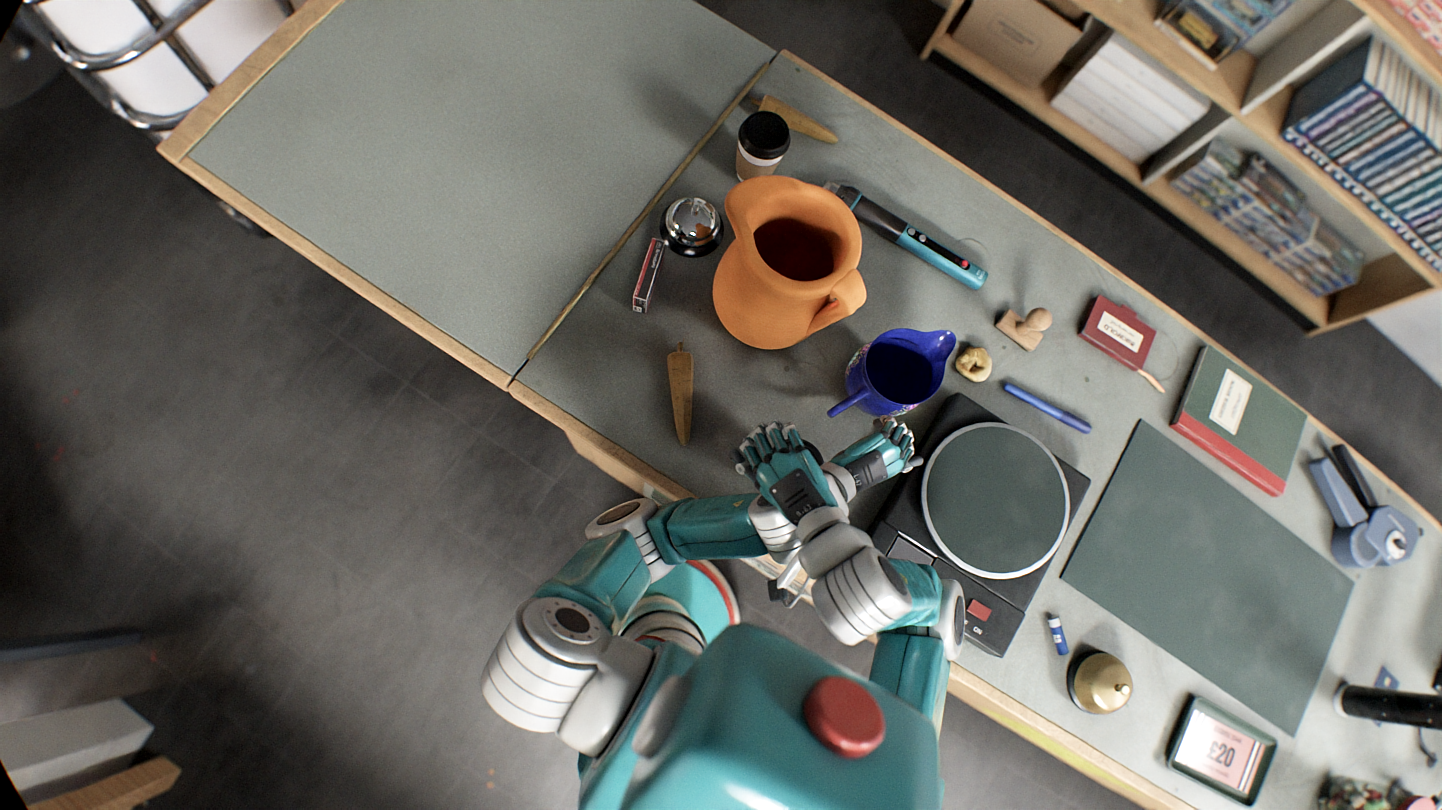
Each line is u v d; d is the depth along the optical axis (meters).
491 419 1.743
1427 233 1.641
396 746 1.552
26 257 1.631
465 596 1.647
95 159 1.715
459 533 1.675
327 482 1.651
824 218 0.753
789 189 0.730
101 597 1.506
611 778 0.480
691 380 0.874
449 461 1.707
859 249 0.721
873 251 0.974
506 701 0.512
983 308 0.981
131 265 1.677
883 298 0.961
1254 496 0.988
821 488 0.582
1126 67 1.844
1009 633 0.848
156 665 1.498
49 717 1.202
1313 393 2.150
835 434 0.910
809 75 1.020
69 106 1.731
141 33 1.055
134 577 1.530
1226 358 1.008
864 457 0.672
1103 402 0.980
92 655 1.473
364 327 1.742
